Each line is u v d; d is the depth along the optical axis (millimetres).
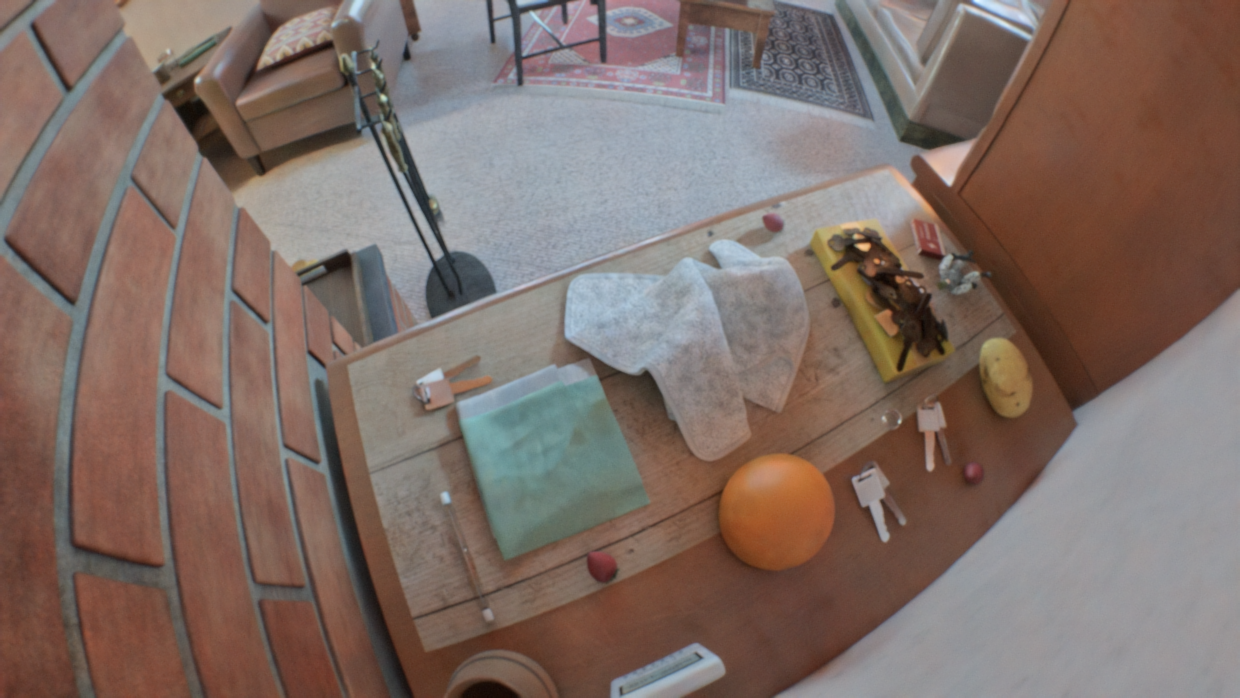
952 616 260
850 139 1789
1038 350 524
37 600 67
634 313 459
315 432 417
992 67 1299
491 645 344
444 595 363
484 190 1635
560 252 1495
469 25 2305
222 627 177
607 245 1506
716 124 1803
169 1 1377
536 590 367
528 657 340
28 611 60
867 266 469
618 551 382
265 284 406
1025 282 517
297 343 447
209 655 155
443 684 325
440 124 1839
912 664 234
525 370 462
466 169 1693
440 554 380
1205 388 167
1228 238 181
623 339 453
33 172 113
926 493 393
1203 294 234
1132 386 336
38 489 91
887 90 1885
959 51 1310
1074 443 373
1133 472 204
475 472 398
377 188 1669
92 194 165
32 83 97
